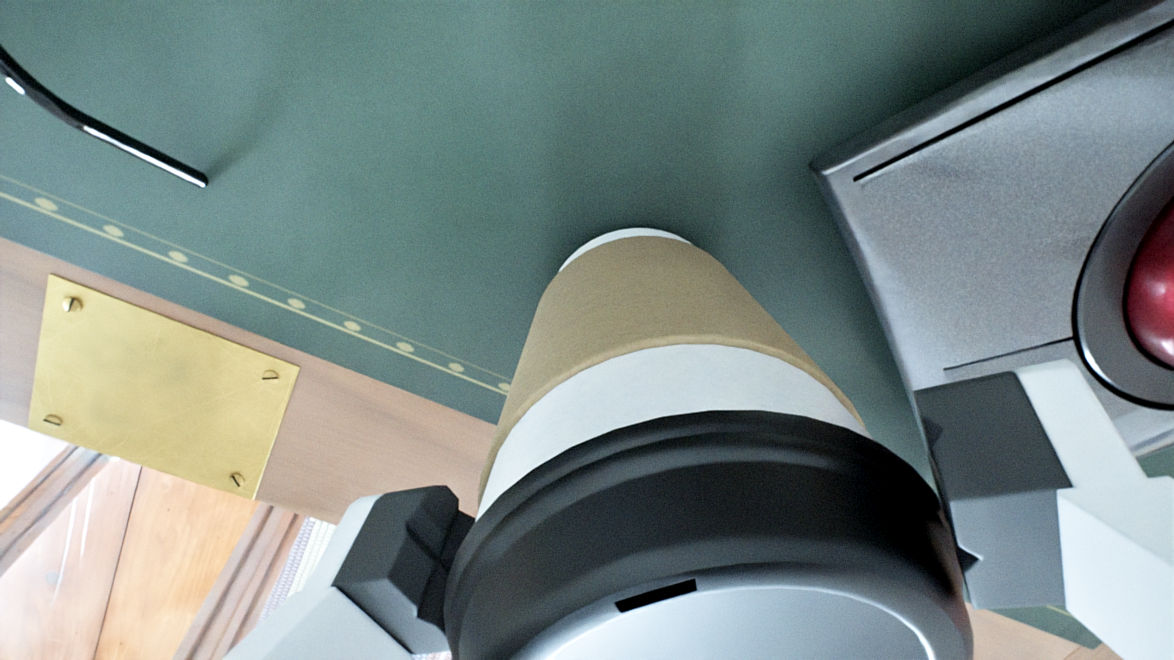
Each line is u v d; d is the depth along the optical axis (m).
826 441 0.070
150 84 0.138
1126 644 0.057
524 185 0.152
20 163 0.144
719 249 0.162
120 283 0.160
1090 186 0.126
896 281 0.143
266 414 0.180
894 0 0.137
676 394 0.077
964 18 0.139
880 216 0.135
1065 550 0.058
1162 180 0.124
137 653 1.356
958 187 0.130
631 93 0.143
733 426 0.069
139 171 0.146
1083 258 0.132
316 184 0.150
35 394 0.173
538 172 0.151
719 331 0.092
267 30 0.134
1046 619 0.239
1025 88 0.123
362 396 0.179
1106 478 0.054
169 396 0.175
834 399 0.089
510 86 0.141
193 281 0.160
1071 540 0.056
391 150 0.147
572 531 0.066
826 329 0.175
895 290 0.144
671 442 0.068
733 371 0.082
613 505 0.066
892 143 0.129
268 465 0.189
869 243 0.139
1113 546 0.051
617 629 0.067
